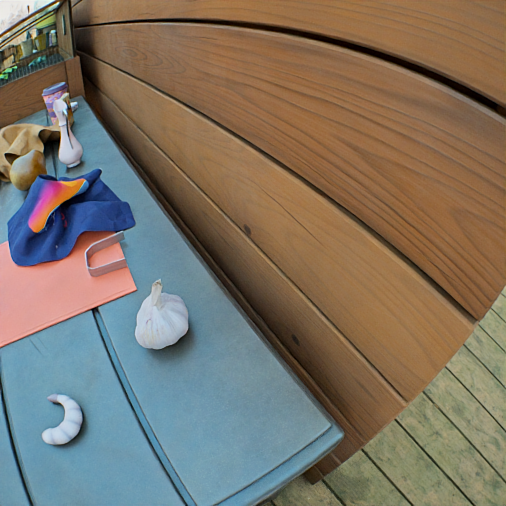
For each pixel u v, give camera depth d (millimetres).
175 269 405
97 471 229
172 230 457
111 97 972
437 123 178
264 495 233
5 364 292
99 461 236
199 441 260
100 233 450
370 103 219
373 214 264
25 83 894
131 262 413
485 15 109
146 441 256
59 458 230
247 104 355
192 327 347
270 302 505
